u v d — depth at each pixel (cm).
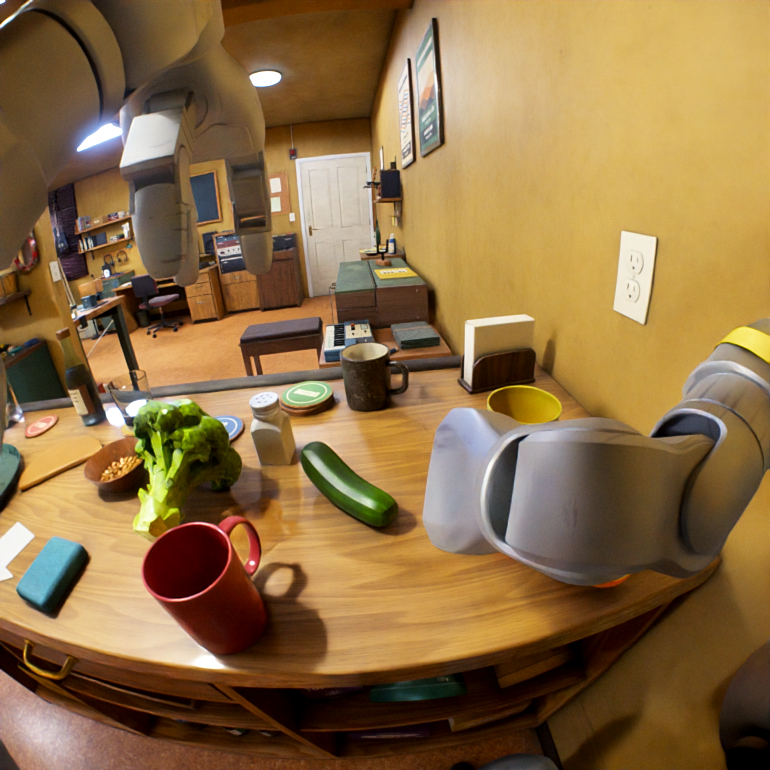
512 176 72.0
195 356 347.8
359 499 37.4
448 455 19.6
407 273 185.7
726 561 26.8
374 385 58.5
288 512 40.8
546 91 49.9
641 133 32.9
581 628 25.9
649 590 26.8
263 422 45.8
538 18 43.0
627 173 37.8
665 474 9.3
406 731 60.9
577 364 59.2
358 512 37.3
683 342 34.4
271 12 112.2
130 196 12.1
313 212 483.7
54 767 32.9
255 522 39.1
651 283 38.1
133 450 48.7
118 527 36.6
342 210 487.6
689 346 33.5
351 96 330.6
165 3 5.7
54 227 400.1
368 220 498.1
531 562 11.2
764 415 10.8
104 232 425.5
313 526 38.8
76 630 22.7
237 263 456.9
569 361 61.8
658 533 8.9
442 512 18.6
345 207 485.9
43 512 36.7
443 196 131.9
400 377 71.5
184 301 509.8
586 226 50.1
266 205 22.6
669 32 21.2
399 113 193.2
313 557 34.9
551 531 9.7
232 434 54.8
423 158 155.7
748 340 13.1
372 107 381.6
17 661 52.7
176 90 12.2
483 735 65.3
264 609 28.0
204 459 36.6
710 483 9.6
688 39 19.5
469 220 106.5
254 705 33.3
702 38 17.7
